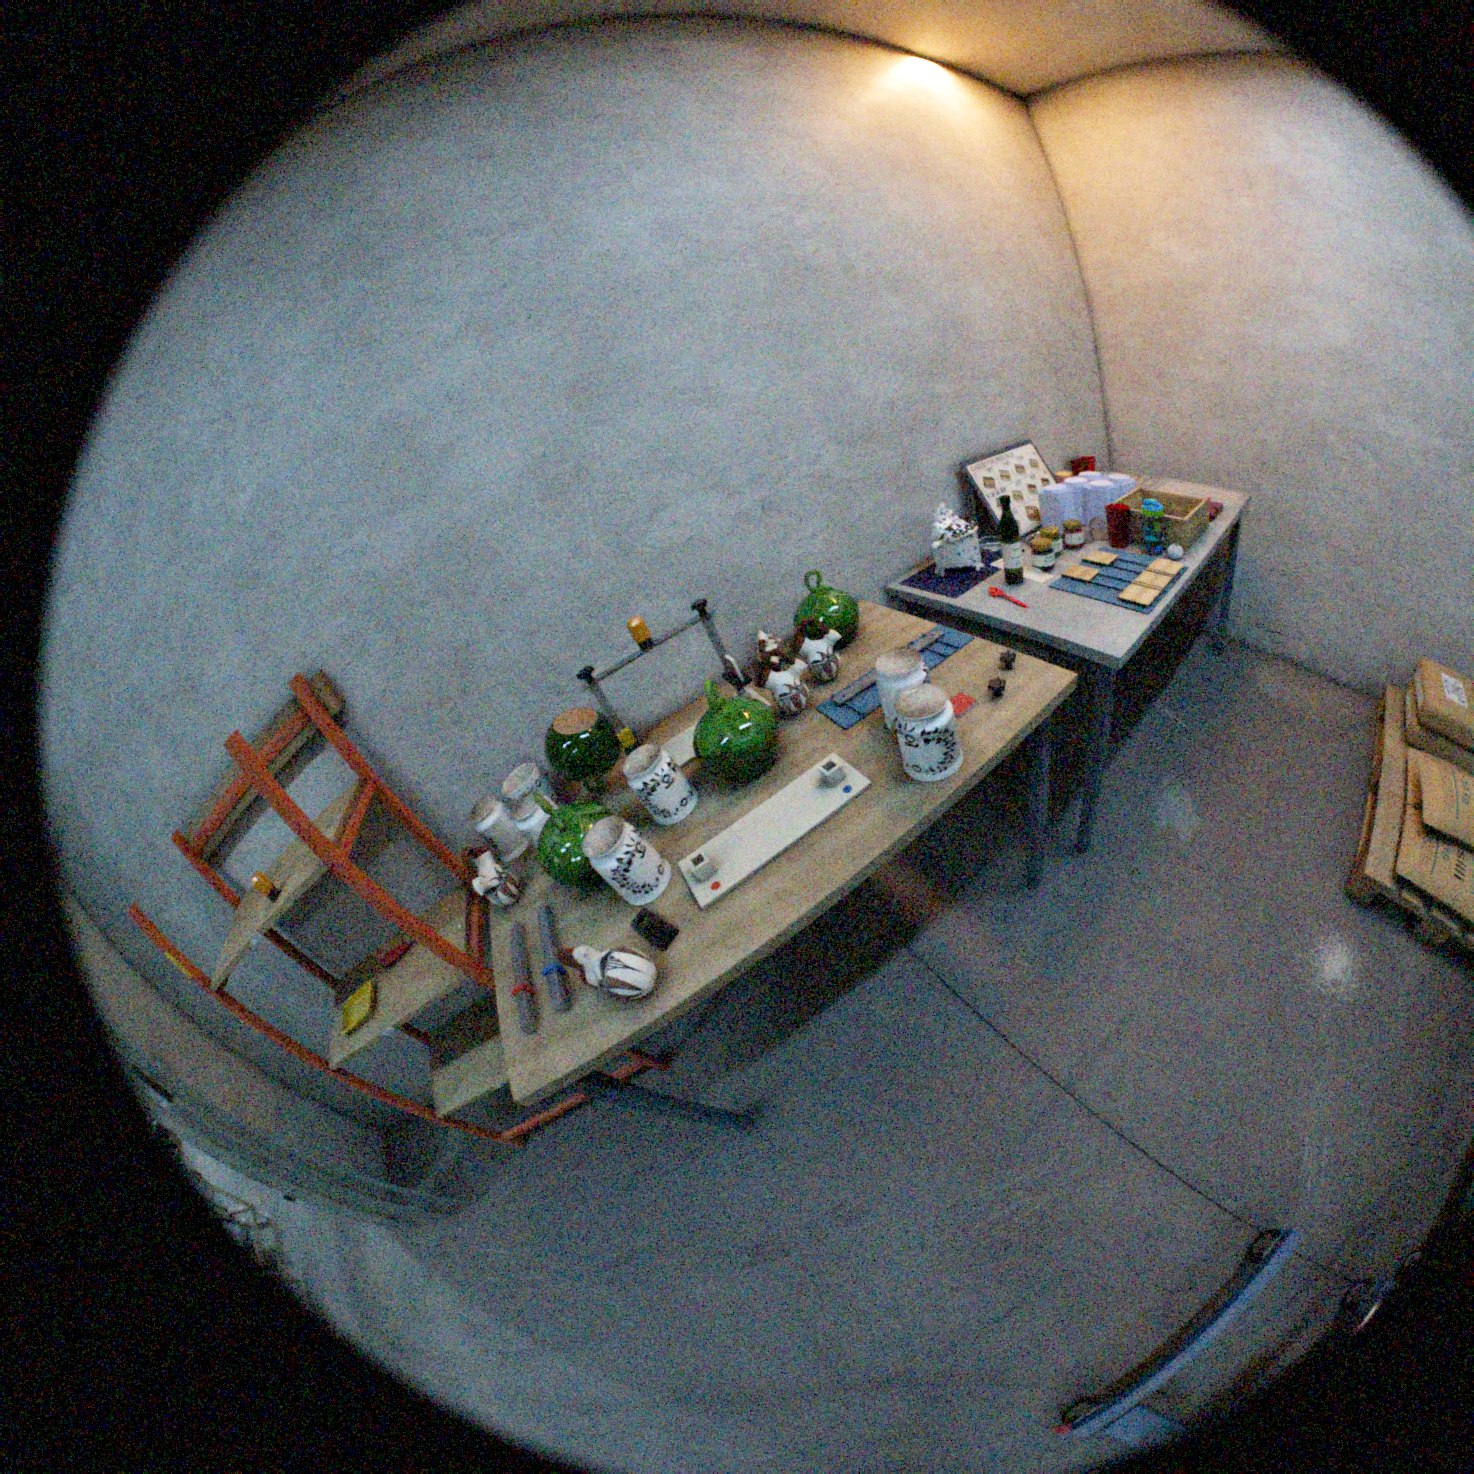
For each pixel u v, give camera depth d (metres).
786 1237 0.708
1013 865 1.483
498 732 0.940
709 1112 0.855
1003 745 0.795
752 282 0.847
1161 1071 0.808
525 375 0.682
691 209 0.666
